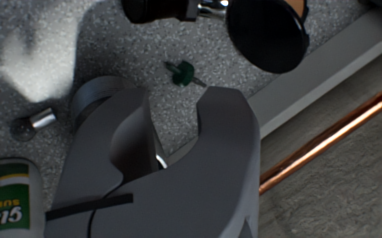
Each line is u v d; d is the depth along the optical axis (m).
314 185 0.432
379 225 0.377
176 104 0.505
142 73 0.472
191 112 0.516
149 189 0.170
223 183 0.170
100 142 0.193
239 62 0.498
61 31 0.425
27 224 0.414
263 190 0.411
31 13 0.409
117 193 0.169
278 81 0.516
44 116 0.452
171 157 0.538
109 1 0.422
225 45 0.481
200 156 0.182
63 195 0.170
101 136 0.197
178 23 0.453
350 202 0.403
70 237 0.155
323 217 0.408
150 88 0.485
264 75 0.516
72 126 0.484
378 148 0.419
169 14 0.394
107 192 0.170
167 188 0.170
